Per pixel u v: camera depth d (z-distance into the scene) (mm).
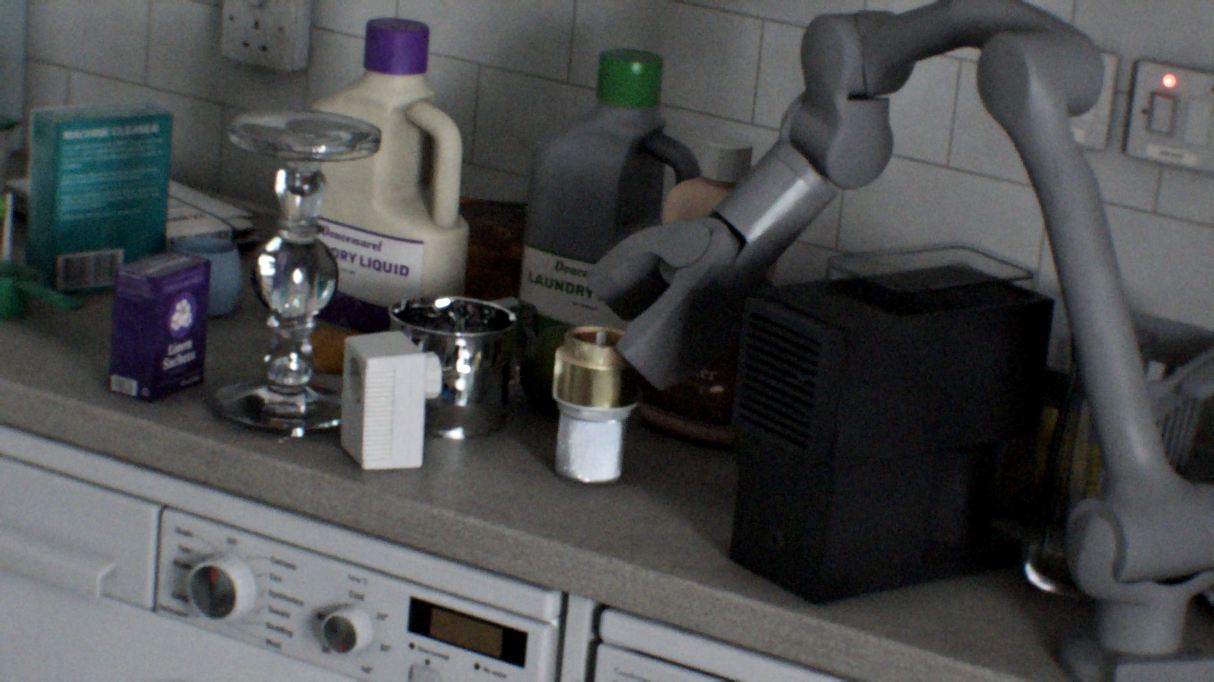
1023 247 3000
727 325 2676
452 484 2682
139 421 2762
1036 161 2444
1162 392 2651
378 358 2669
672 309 2636
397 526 2650
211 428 2757
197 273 2822
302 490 2690
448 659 2669
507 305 2864
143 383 2804
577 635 2612
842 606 2505
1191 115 2882
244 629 2768
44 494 2848
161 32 3435
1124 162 2934
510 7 3218
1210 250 2911
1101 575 2368
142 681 2846
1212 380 2680
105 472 2811
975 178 3009
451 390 2776
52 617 2880
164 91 3449
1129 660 2380
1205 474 2888
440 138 2957
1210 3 2865
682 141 3153
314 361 2930
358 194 2976
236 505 2748
